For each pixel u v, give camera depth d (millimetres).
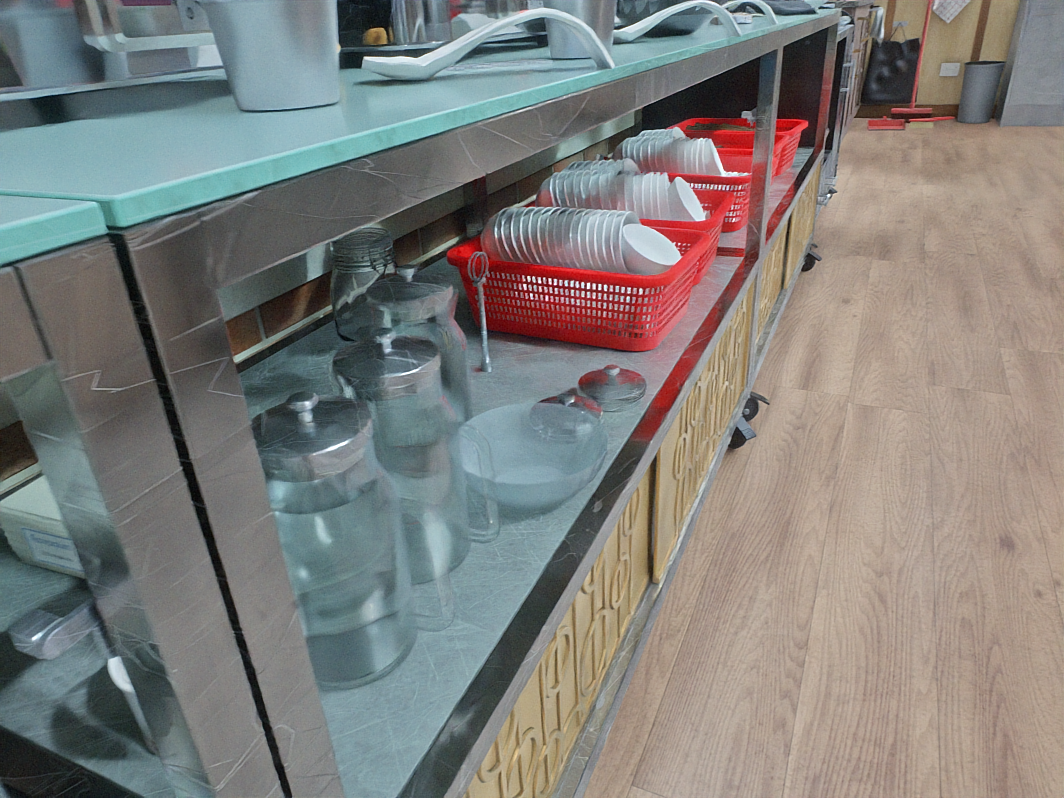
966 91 5464
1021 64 5096
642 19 1043
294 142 310
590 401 949
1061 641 1149
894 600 1244
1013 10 5344
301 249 303
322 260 1333
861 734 1023
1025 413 1763
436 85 529
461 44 543
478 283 1038
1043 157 4317
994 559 1321
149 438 250
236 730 310
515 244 1221
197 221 255
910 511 1454
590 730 893
